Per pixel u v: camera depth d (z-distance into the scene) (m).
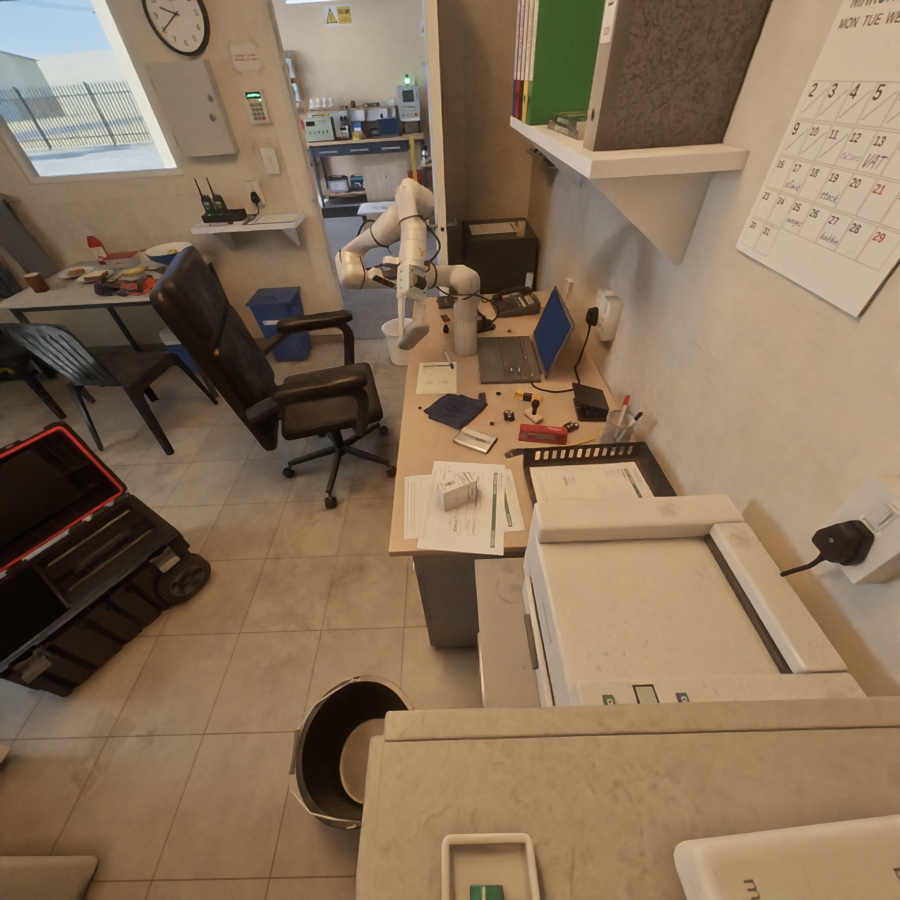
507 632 0.814
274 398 1.472
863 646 0.552
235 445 2.377
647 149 0.774
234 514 1.991
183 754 1.278
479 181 2.503
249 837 1.129
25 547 1.479
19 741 1.327
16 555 1.464
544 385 1.418
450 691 1.372
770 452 0.700
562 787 0.191
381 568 1.730
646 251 1.099
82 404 2.252
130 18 1.996
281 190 2.521
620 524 0.701
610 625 0.623
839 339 0.567
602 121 0.752
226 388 1.490
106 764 1.269
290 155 2.396
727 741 0.201
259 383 1.693
